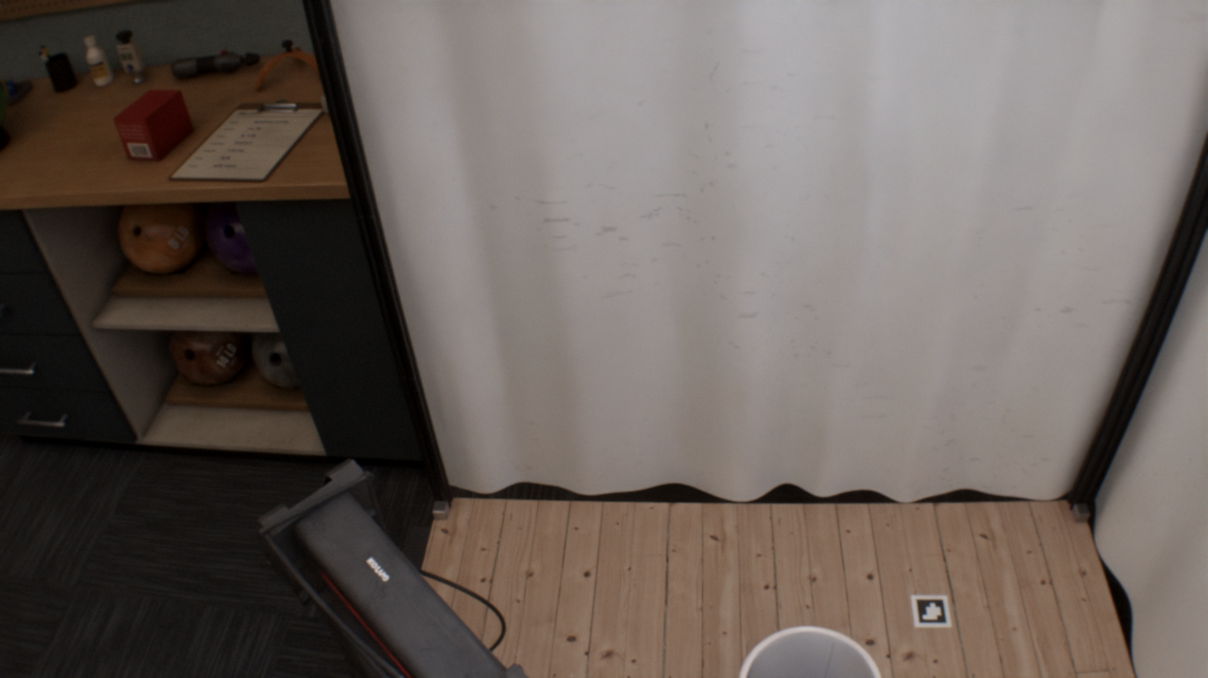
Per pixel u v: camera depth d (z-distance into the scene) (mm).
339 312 1910
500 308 1077
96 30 2171
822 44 833
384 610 625
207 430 2322
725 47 830
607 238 991
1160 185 870
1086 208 905
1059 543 1140
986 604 1083
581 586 1151
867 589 1117
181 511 2256
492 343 1116
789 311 1043
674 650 1073
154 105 1781
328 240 1787
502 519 1240
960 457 1177
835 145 901
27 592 2065
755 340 1052
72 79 2153
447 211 982
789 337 1071
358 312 1905
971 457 1182
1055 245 947
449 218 988
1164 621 929
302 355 2006
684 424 1189
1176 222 911
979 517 1185
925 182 916
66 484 2340
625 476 1244
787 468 1236
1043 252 958
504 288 1053
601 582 1154
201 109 1973
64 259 1971
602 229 983
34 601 2045
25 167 1851
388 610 625
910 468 1171
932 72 838
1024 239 949
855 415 1140
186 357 2304
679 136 914
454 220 992
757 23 808
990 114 843
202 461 2386
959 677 1012
